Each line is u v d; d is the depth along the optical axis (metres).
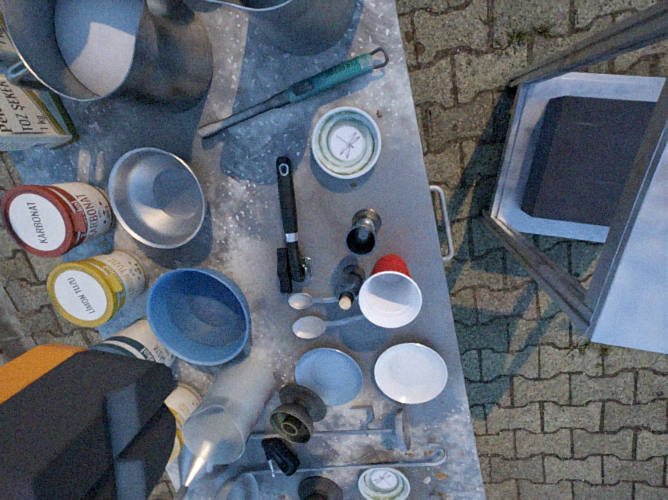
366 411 0.652
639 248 0.492
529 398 1.501
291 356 0.638
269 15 0.336
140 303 0.650
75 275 0.537
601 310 0.528
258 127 0.522
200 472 0.696
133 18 0.404
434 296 0.563
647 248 0.491
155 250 0.611
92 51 0.421
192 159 0.551
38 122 0.506
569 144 0.960
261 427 0.701
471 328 1.440
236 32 0.486
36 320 1.760
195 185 0.561
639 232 0.486
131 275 0.586
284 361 0.644
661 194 0.468
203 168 0.553
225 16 0.482
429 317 0.576
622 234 0.509
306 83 0.467
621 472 1.544
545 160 0.989
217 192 0.562
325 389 0.645
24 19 0.392
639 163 0.496
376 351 0.609
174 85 0.453
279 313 0.614
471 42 1.135
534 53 1.120
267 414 0.688
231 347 0.594
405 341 0.595
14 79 0.408
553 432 1.538
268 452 0.666
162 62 0.415
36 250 0.533
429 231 0.532
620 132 0.935
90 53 0.423
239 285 0.608
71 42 0.423
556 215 1.021
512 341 1.432
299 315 0.609
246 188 0.553
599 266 0.550
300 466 0.718
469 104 1.191
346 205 0.539
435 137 1.238
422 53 1.163
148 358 0.579
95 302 0.547
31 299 1.724
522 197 1.115
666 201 0.470
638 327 0.526
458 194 1.286
